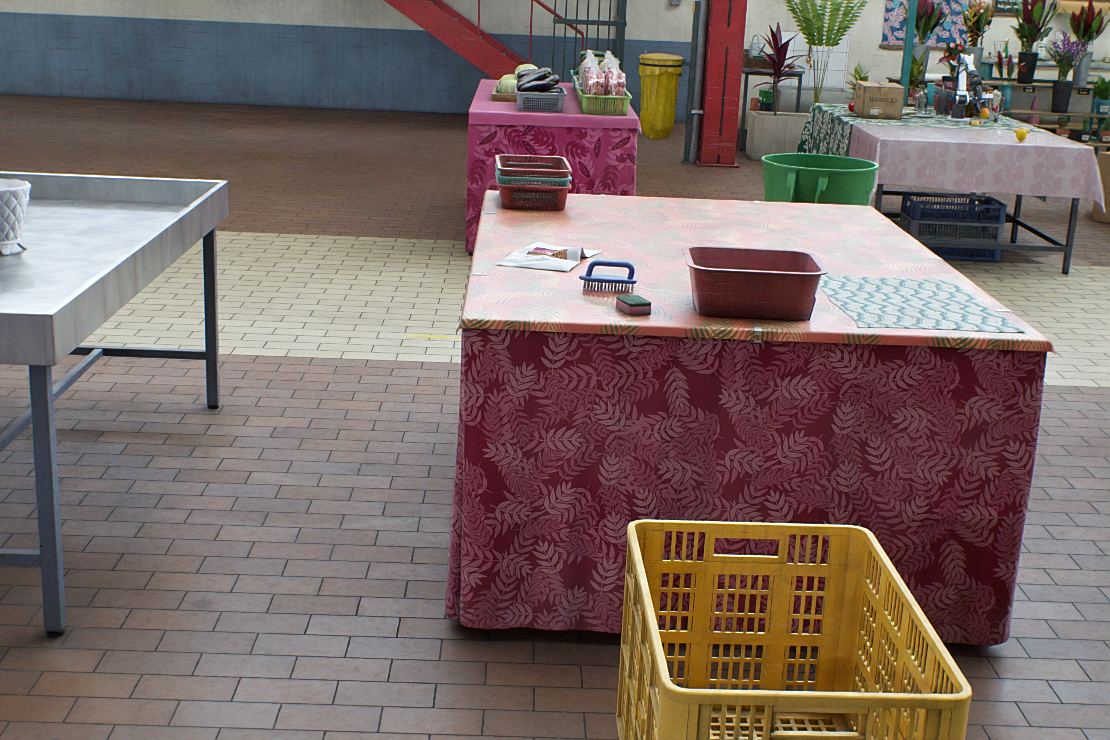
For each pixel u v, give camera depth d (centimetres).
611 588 384.4
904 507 379.8
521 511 378.8
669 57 1277.8
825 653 252.8
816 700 189.2
